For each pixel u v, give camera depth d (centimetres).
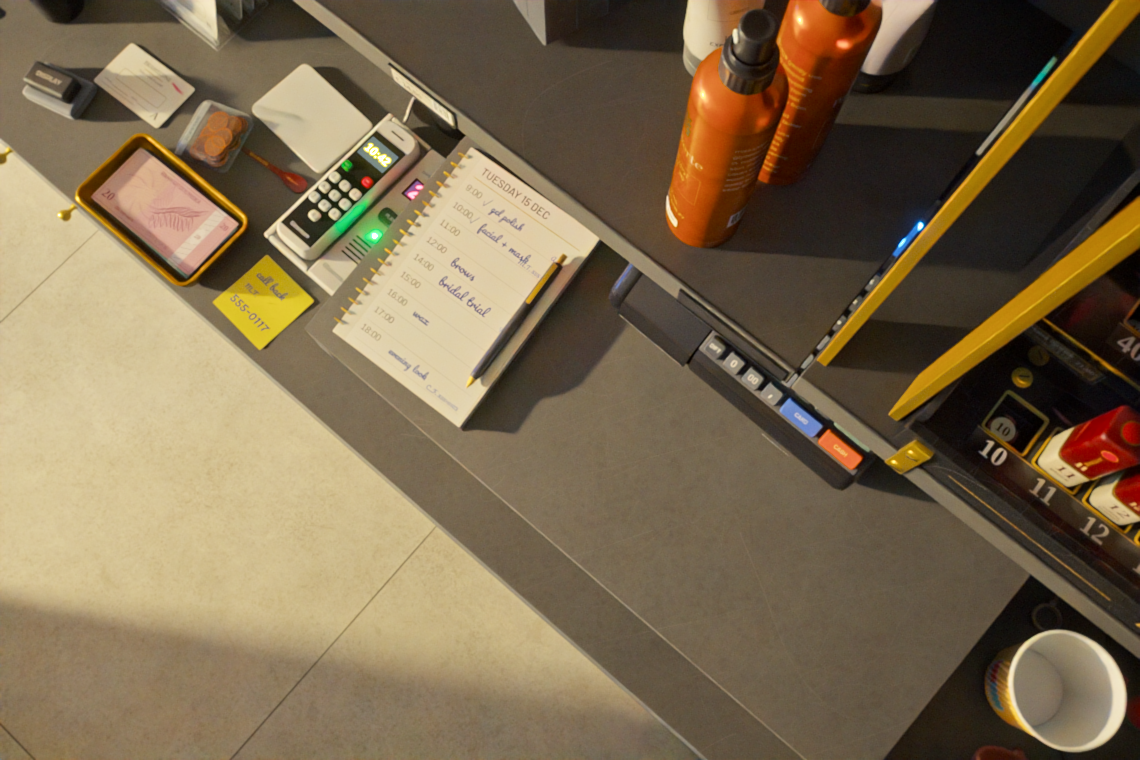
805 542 79.3
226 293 93.5
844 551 78.9
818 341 53.3
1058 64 58.0
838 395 52.5
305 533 176.8
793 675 78.1
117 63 100.2
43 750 166.9
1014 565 77.2
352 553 175.9
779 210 55.4
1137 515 45.8
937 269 54.4
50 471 179.9
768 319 53.6
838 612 78.3
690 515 80.7
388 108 99.0
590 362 83.4
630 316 80.7
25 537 176.7
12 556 175.7
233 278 94.0
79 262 191.1
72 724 168.0
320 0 59.2
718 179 46.8
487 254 84.4
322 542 176.4
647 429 82.1
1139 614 47.1
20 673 170.3
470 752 166.8
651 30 58.6
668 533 80.7
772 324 53.6
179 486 179.2
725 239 54.3
